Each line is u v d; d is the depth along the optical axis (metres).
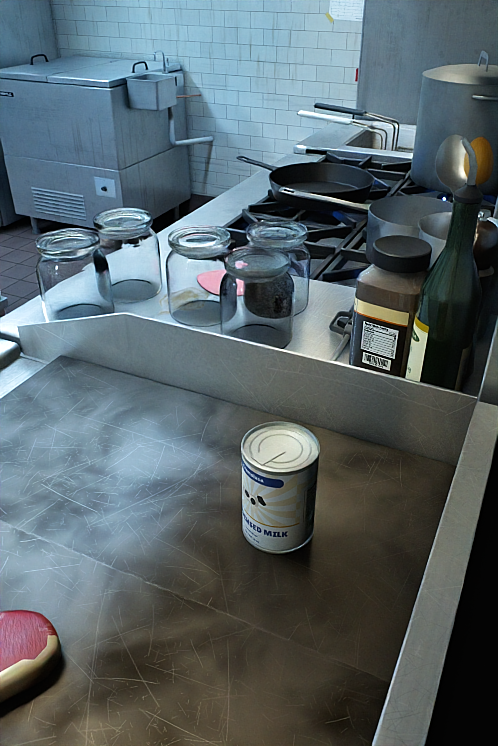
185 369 0.877
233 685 0.531
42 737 0.496
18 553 0.648
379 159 1.970
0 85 3.403
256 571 0.630
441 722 1.415
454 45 2.148
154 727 0.502
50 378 0.918
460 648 1.567
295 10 3.267
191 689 0.528
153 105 3.209
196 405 0.863
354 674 0.539
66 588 0.612
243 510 0.653
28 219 4.124
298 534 0.639
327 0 3.180
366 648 0.560
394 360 0.844
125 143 3.345
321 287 1.172
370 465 0.761
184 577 0.624
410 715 0.410
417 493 0.722
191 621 0.582
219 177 3.932
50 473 0.749
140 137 3.451
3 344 1.002
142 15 3.626
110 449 0.785
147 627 0.577
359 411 0.785
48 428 0.820
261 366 0.816
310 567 0.634
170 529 0.676
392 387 0.747
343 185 1.680
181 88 3.698
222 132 3.774
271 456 0.608
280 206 1.587
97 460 0.768
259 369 0.820
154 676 0.538
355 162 1.974
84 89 3.195
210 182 3.976
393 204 1.307
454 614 0.473
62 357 0.966
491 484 2.055
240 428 0.821
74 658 0.551
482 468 0.608
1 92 3.423
